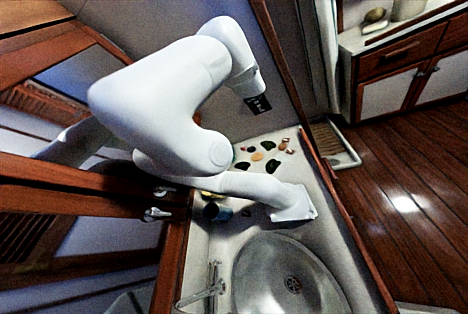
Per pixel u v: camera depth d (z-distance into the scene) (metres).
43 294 0.158
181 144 0.142
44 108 0.218
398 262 0.830
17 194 0.166
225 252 0.527
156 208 0.286
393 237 0.890
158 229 0.280
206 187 0.346
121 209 0.241
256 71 0.283
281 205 0.387
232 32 0.219
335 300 0.390
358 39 0.791
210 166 0.167
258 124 0.677
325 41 0.759
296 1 0.740
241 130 0.715
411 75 0.880
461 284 0.705
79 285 0.179
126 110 0.112
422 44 0.729
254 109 0.586
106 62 0.334
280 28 0.878
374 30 0.750
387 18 0.769
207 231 0.592
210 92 0.186
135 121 0.117
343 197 1.121
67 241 0.185
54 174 0.196
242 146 0.783
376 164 1.132
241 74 0.272
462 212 0.816
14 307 0.143
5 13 0.235
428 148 1.033
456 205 0.839
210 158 0.164
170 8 0.322
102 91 0.109
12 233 0.157
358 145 1.269
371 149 1.204
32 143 0.194
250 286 0.491
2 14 0.232
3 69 0.196
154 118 0.120
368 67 0.829
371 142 1.232
